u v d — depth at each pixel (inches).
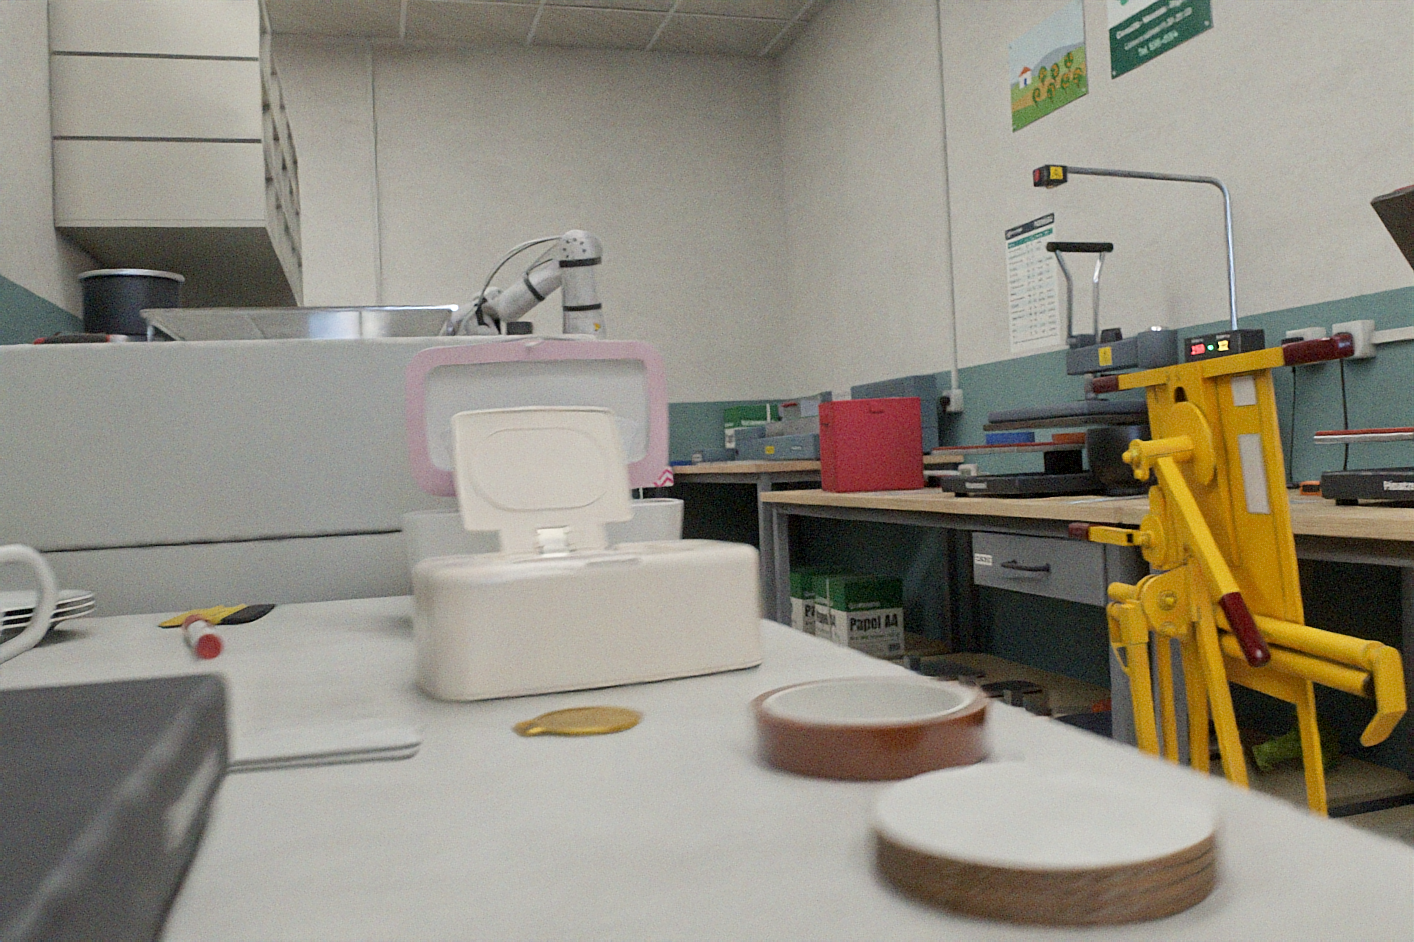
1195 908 11.32
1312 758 50.07
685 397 231.52
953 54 167.48
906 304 186.26
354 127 214.08
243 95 76.33
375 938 11.57
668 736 19.73
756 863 13.29
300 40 211.44
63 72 73.26
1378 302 98.62
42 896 7.59
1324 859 12.40
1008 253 155.89
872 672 24.63
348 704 23.71
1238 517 53.68
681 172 231.56
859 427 139.26
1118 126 131.86
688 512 231.55
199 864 14.02
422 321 55.21
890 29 186.69
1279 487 49.78
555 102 224.58
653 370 39.24
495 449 29.29
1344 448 103.00
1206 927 10.85
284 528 45.45
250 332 55.65
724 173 234.06
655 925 11.62
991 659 159.27
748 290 235.33
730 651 25.37
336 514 46.00
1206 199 118.60
